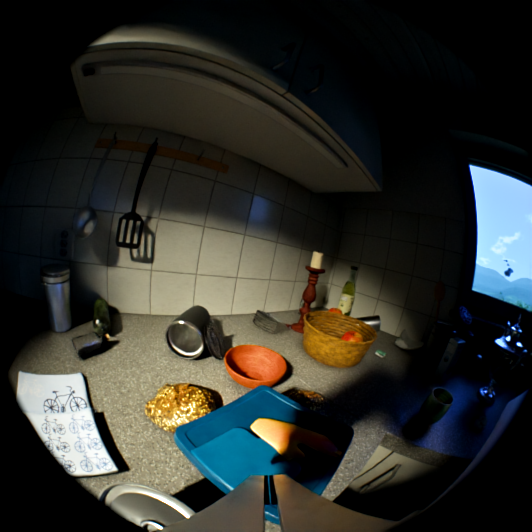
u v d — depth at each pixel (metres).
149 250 0.427
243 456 0.070
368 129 0.418
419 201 0.593
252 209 0.611
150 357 0.280
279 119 0.291
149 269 0.437
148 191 0.385
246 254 0.635
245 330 0.543
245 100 0.235
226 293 0.616
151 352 0.297
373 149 0.449
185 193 0.457
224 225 0.561
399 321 0.650
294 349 0.479
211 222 0.532
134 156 0.322
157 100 0.203
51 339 0.117
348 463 0.116
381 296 0.744
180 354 0.324
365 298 0.812
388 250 0.732
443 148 0.407
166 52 0.071
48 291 0.134
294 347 0.491
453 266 0.453
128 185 0.340
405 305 0.638
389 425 0.176
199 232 0.515
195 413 0.165
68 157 0.156
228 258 0.595
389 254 0.727
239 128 0.362
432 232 0.543
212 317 0.579
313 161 0.483
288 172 0.614
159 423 0.134
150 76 0.117
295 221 0.748
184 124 0.330
